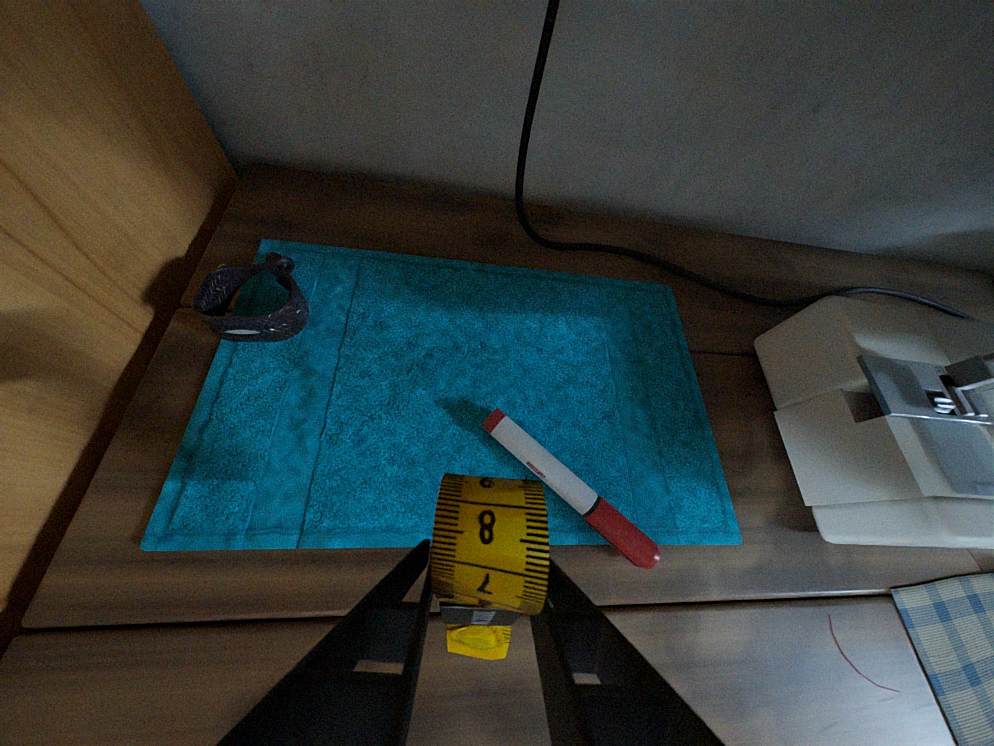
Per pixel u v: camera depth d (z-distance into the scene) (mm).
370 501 205
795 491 260
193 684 161
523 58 265
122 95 214
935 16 244
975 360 202
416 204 323
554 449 238
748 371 304
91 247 201
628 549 203
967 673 222
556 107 295
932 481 194
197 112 275
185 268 273
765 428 280
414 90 284
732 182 360
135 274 231
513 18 244
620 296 312
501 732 172
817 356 251
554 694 54
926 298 387
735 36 254
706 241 374
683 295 331
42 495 185
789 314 345
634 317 303
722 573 225
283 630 175
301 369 232
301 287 260
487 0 236
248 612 176
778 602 224
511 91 285
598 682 188
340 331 250
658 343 295
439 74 274
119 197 216
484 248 314
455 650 115
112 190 211
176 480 193
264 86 281
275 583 183
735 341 316
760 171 349
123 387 227
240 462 202
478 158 335
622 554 212
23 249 170
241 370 225
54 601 166
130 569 176
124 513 185
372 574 192
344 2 236
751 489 254
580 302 300
